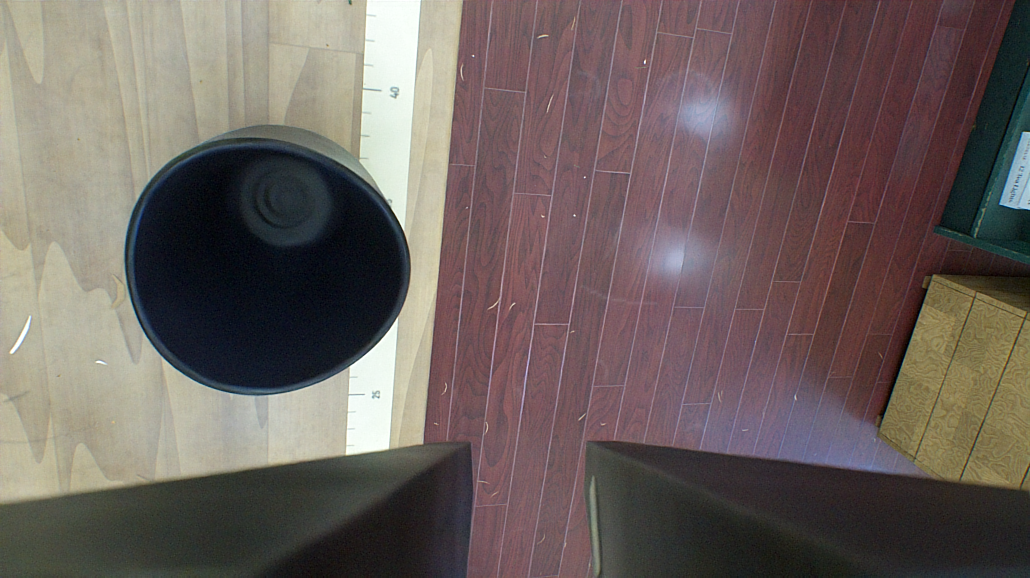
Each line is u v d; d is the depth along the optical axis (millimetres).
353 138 290
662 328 1470
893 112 1434
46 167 263
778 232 1463
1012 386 1397
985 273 1674
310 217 291
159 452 317
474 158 1226
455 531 80
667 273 1424
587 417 1501
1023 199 1405
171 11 256
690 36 1254
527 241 1312
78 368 293
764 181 1408
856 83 1385
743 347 1550
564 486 1552
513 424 1454
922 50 1399
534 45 1184
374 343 216
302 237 292
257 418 324
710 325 1502
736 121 1342
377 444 346
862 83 1388
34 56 250
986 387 1451
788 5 1285
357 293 250
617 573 73
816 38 1325
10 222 267
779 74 1331
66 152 263
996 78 1450
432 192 308
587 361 1448
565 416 1483
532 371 1420
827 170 1441
